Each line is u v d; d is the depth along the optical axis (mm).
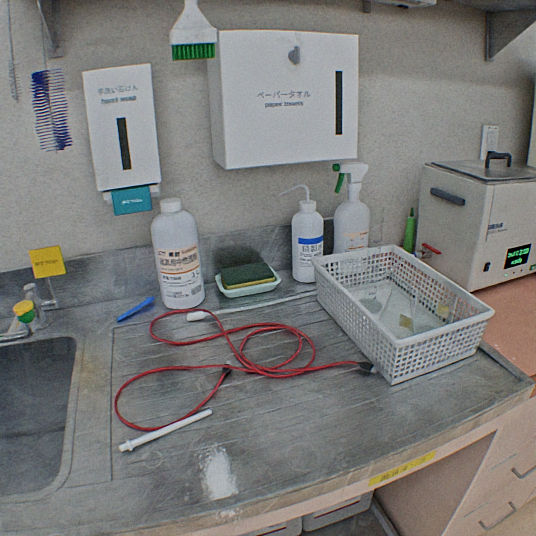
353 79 666
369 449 446
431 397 519
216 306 776
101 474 411
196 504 376
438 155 959
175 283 736
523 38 898
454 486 697
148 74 576
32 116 628
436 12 793
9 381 676
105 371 593
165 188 774
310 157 702
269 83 624
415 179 964
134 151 620
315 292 819
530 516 1001
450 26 819
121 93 574
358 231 843
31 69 592
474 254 719
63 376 714
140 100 589
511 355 583
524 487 854
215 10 660
